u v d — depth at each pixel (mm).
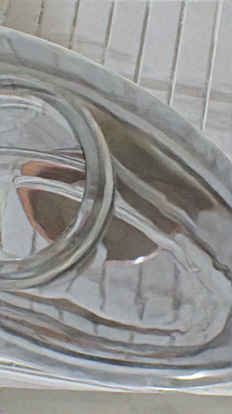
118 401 141
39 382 609
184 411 139
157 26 662
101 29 659
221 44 663
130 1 665
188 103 653
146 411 139
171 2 666
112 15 634
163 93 653
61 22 658
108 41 630
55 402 140
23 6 659
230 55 662
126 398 143
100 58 655
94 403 140
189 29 663
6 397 140
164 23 663
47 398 141
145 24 634
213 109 653
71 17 659
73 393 144
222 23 666
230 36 664
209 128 650
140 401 142
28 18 657
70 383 588
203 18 666
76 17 632
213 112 653
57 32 656
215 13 639
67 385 610
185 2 639
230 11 668
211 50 634
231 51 662
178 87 654
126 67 655
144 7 664
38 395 142
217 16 638
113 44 657
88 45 656
